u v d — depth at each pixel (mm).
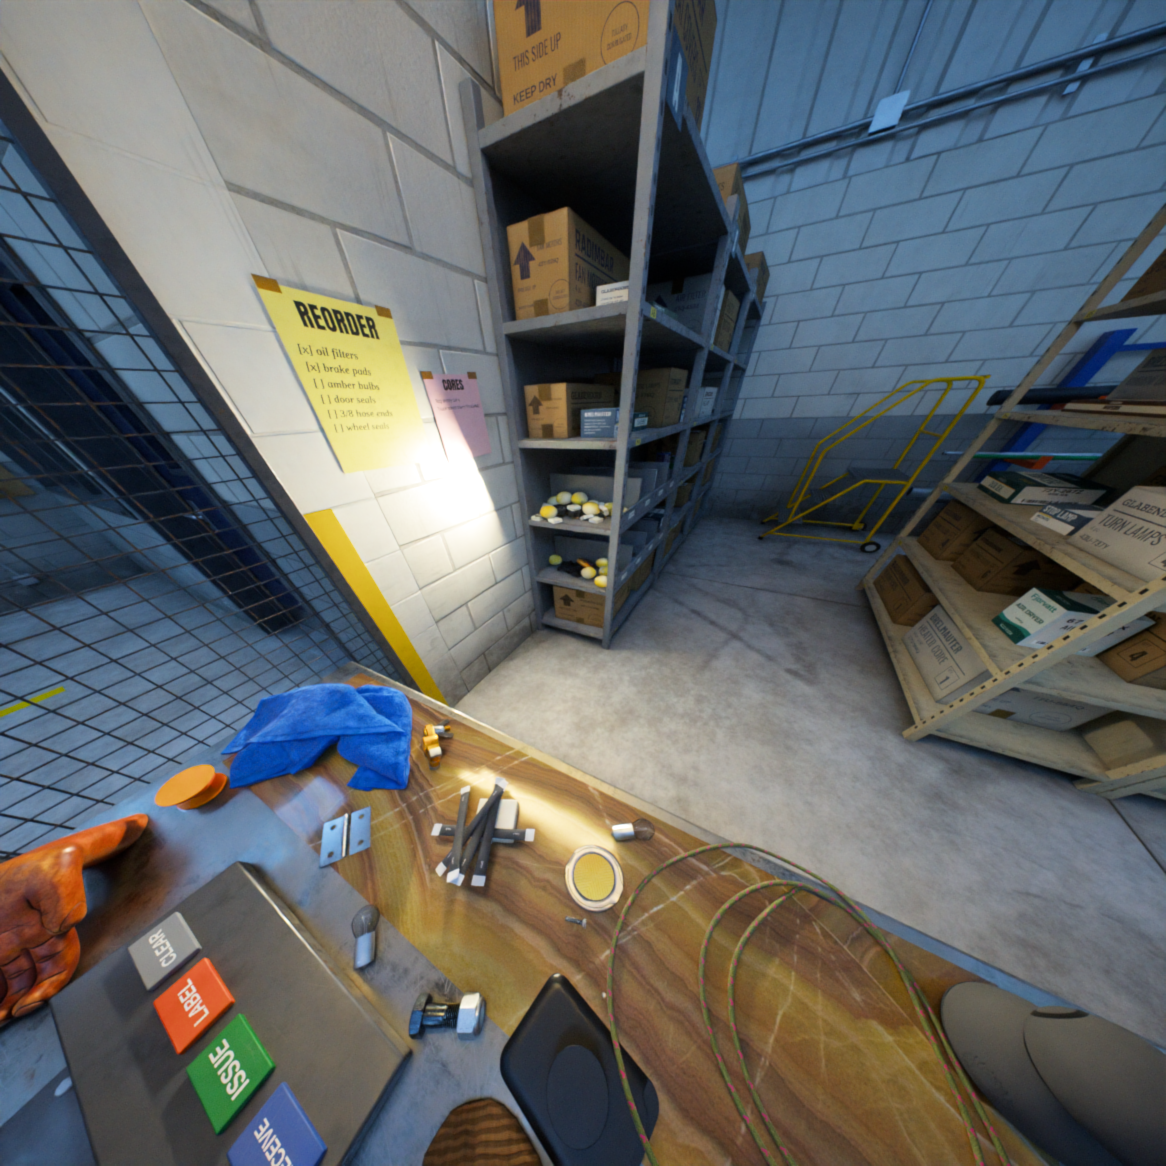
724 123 2122
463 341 940
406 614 1098
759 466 3278
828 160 2041
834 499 2774
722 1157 205
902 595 1782
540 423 1217
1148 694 917
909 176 1957
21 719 1571
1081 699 931
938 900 883
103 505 1699
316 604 1143
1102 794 1079
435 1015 250
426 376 878
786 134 2051
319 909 318
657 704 1491
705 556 2860
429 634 1225
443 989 271
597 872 330
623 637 1925
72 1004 249
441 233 793
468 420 1045
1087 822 1024
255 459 614
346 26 555
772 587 2353
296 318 622
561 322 917
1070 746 1137
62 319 616
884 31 1740
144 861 359
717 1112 218
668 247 1305
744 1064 231
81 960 295
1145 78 1551
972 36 1647
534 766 433
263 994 257
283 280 593
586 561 1703
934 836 1009
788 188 2179
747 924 295
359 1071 227
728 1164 203
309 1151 197
